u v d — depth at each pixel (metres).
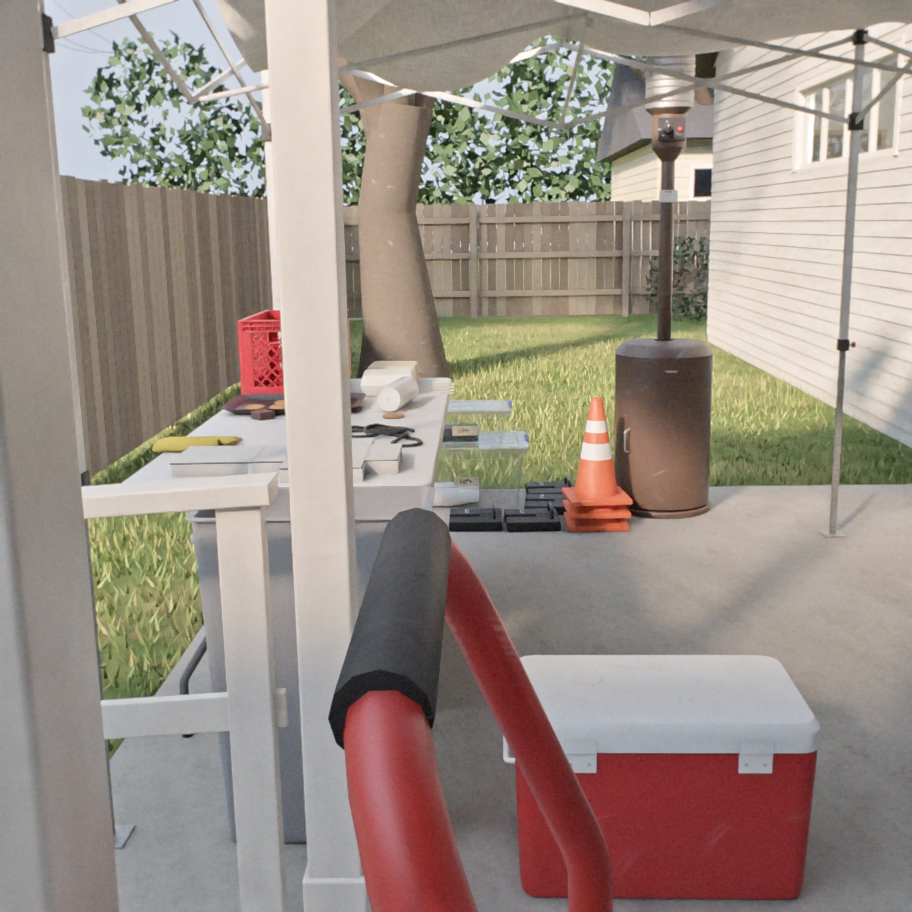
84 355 6.475
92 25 2.101
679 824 2.155
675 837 2.163
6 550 0.546
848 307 4.496
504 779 2.687
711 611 3.814
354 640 0.345
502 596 4.002
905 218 7.242
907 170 7.217
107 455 6.851
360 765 0.293
